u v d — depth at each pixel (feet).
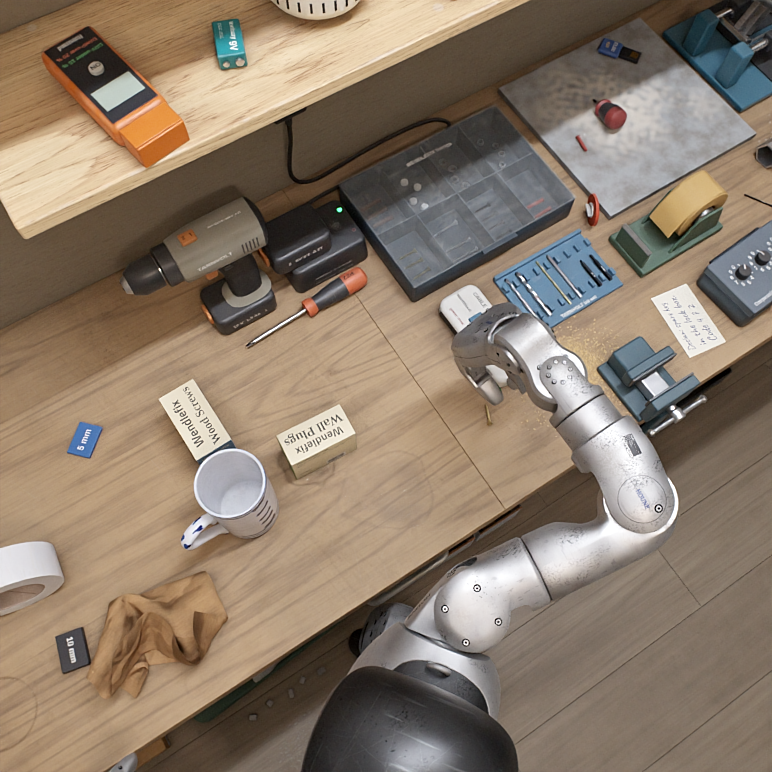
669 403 3.258
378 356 3.542
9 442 3.351
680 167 3.940
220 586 3.131
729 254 3.593
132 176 2.216
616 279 3.700
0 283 3.320
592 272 3.688
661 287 3.709
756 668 5.669
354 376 3.501
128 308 3.615
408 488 3.303
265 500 2.899
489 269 3.732
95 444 3.345
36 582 2.882
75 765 2.871
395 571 3.167
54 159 2.223
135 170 2.214
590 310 3.654
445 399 3.465
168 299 3.637
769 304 3.557
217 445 3.124
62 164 2.217
